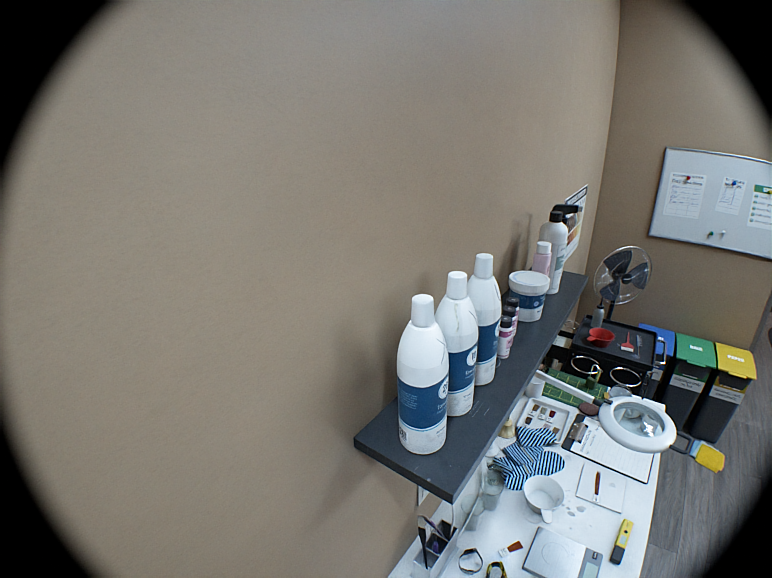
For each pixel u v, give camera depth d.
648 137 2.109
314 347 0.494
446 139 0.641
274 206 0.390
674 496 1.862
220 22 0.289
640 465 1.210
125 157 0.262
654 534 1.678
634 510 1.060
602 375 1.820
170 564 0.373
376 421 0.658
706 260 2.153
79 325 0.262
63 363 0.257
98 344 0.277
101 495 0.298
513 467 1.252
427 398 0.531
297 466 0.523
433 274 0.723
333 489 0.616
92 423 0.283
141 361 0.311
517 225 1.083
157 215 0.295
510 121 0.859
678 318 2.384
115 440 0.303
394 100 0.504
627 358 1.712
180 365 0.343
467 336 0.588
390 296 0.616
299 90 0.376
